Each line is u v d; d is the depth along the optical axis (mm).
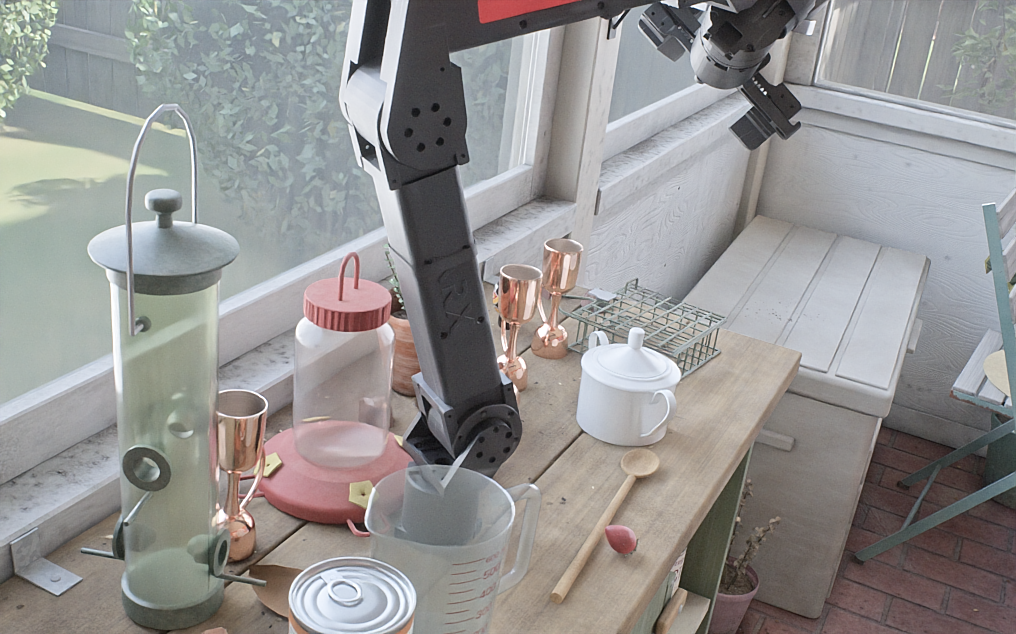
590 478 1000
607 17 755
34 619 752
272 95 1070
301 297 1144
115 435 923
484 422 832
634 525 939
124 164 917
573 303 1365
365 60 742
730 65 847
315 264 1169
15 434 837
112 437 919
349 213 1258
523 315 1098
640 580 870
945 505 2545
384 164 705
